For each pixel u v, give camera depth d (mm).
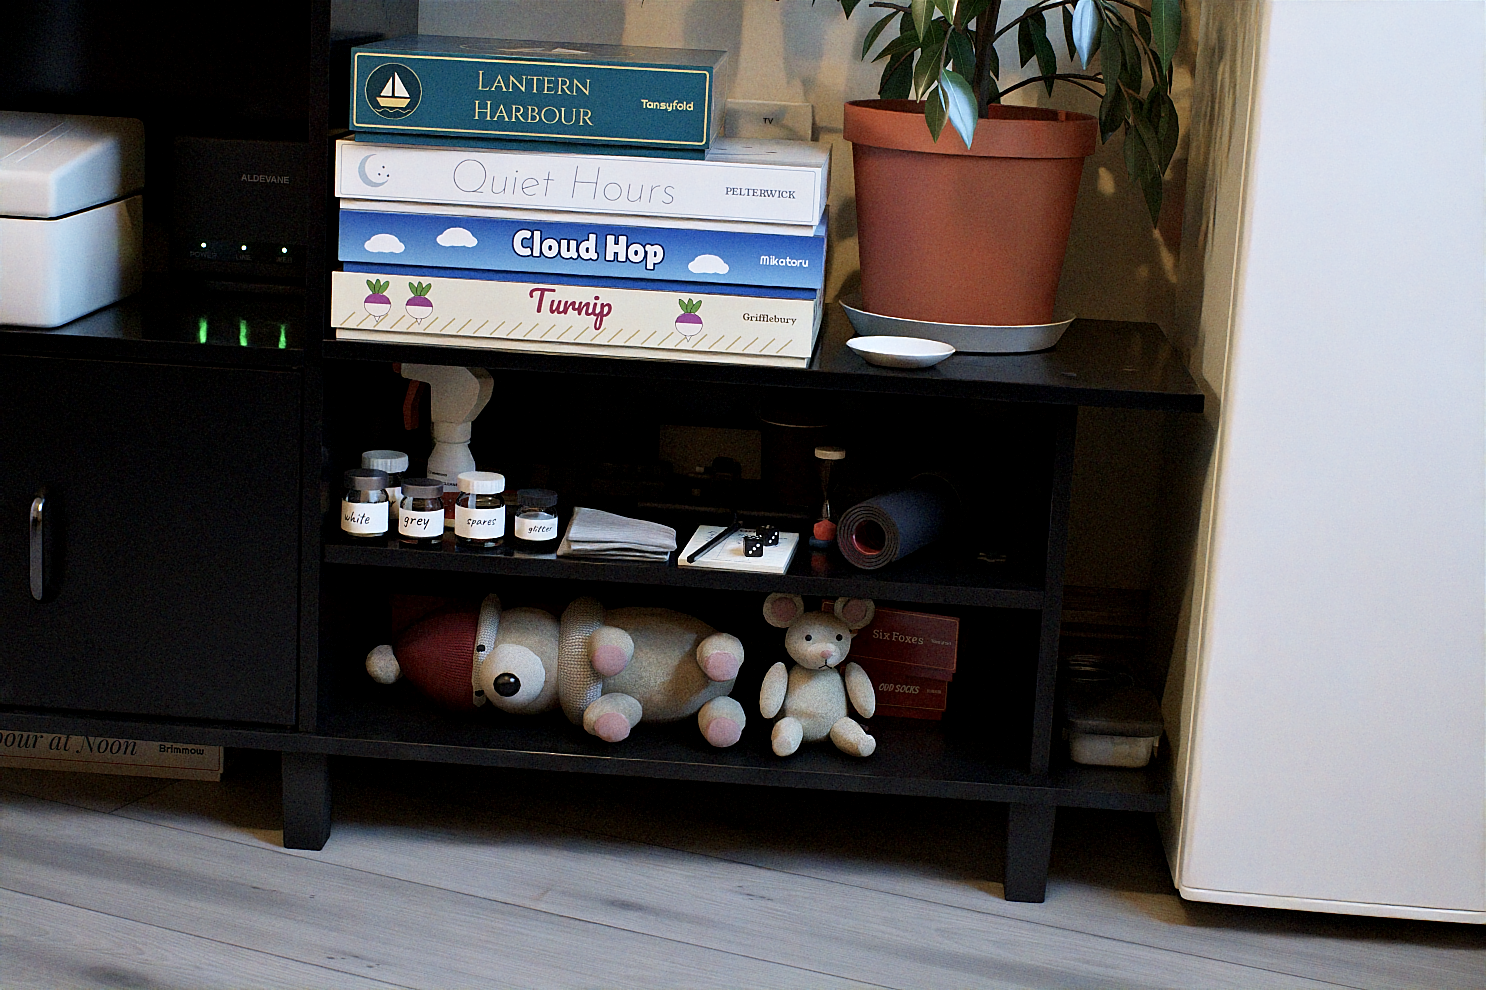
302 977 1981
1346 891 2141
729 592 2574
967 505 2323
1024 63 2349
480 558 2192
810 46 2534
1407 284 2033
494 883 2197
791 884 2232
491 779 2462
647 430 2545
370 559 2198
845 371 2120
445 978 1995
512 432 2554
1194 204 2383
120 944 2024
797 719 2244
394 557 2197
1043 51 2276
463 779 2458
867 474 2540
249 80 2496
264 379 2160
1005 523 2417
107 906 2099
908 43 2242
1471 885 2131
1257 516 2085
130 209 2351
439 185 2118
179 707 2226
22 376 2173
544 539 2227
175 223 2426
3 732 2409
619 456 2552
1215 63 2292
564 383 2540
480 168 2113
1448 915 2137
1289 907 2149
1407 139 2010
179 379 2165
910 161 2215
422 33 2555
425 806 2378
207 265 2432
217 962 2000
